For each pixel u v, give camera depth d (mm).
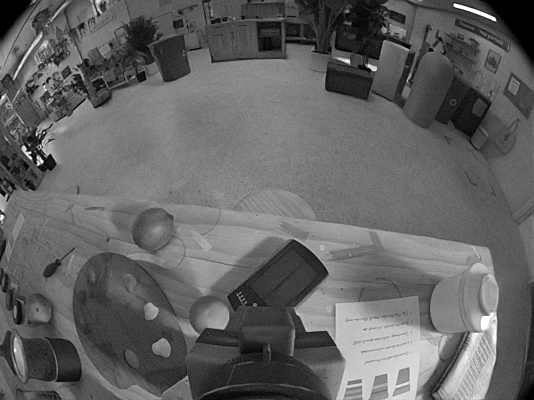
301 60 2784
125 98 2632
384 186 1248
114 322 221
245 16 2191
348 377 180
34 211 373
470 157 1475
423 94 1354
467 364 122
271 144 1494
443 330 169
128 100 2521
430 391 137
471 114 1423
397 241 265
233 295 230
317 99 1885
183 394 93
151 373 188
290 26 3430
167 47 2024
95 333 209
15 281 224
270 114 1728
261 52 2720
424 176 1292
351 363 189
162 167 1460
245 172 1358
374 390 164
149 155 1565
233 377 50
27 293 231
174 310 237
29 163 1453
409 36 2506
